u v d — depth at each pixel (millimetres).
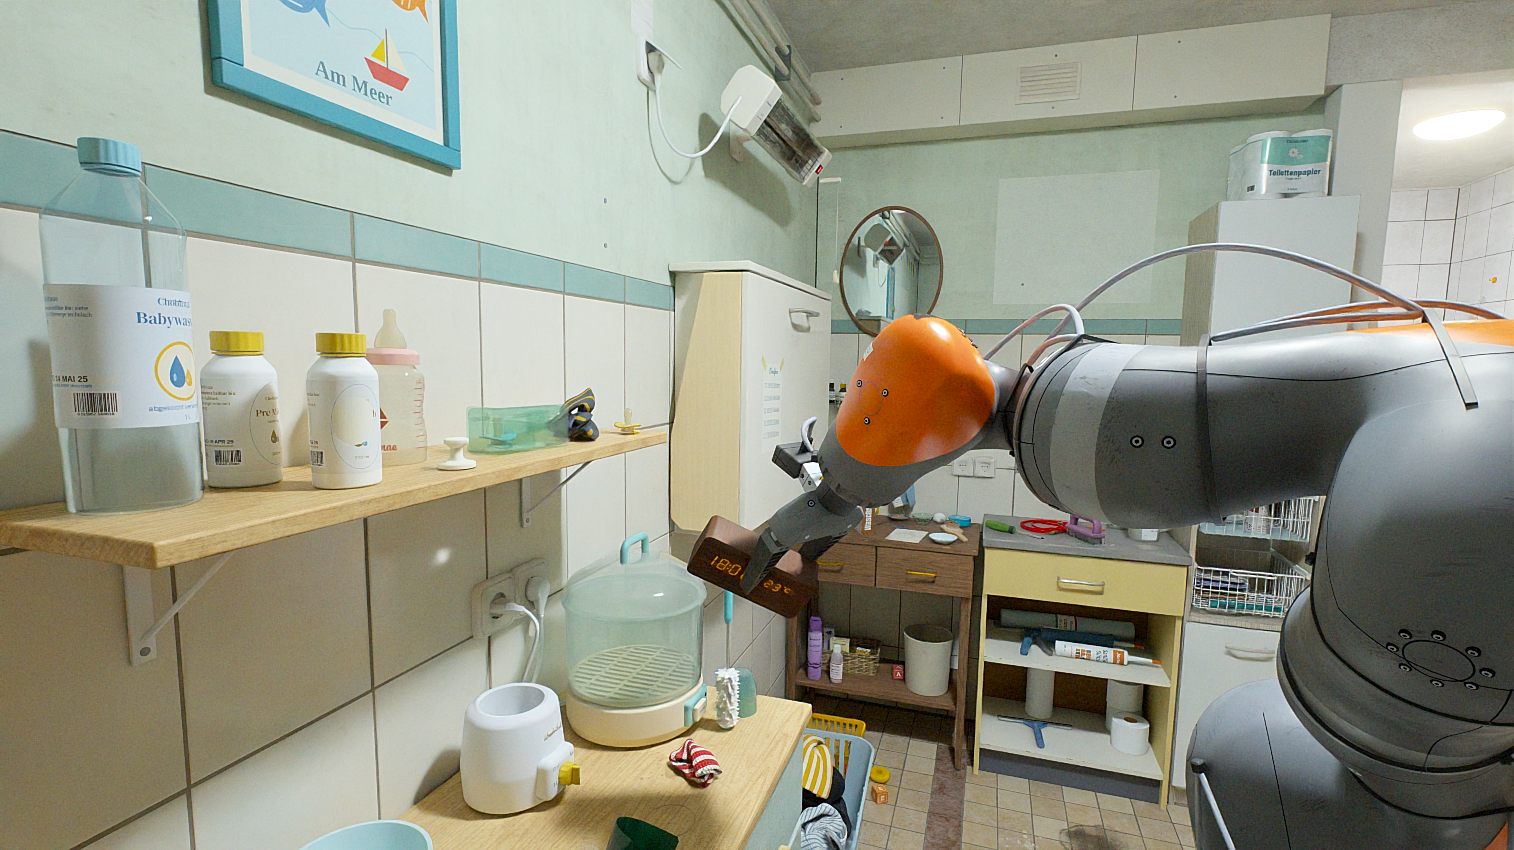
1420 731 418
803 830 1727
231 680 673
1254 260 2019
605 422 1307
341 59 746
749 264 1466
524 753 869
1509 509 310
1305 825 591
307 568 743
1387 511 341
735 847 826
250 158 666
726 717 1076
